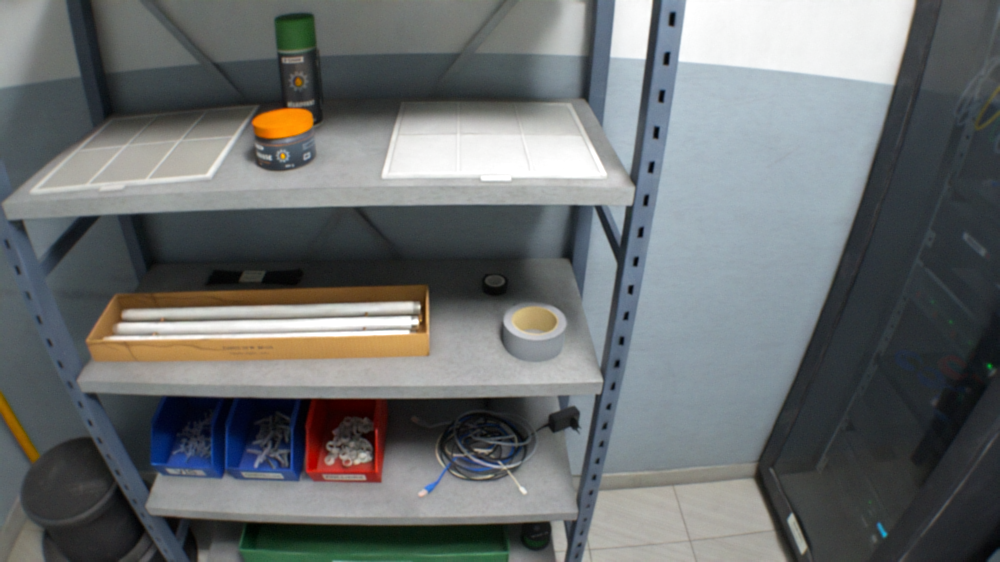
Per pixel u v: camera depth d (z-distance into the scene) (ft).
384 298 3.843
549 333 3.468
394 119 3.348
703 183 4.226
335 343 3.403
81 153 2.957
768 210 4.382
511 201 2.725
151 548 4.515
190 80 3.544
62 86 3.444
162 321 3.563
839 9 3.527
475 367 3.458
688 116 3.932
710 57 3.705
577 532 4.244
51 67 3.360
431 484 4.216
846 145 4.100
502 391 3.382
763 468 5.919
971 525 3.633
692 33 3.611
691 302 4.826
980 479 3.263
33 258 2.784
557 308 3.940
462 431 4.614
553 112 3.482
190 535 5.261
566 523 4.813
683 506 5.958
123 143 3.058
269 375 3.323
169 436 4.281
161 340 3.271
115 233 4.110
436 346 3.595
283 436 4.512
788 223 4.457
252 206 2.642
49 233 4.051
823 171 4.215
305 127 2.718
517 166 2.821
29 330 4.551
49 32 3.228
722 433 5.793
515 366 3.476
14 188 3.808
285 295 3.754
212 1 3.282
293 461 4.071
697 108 3.902
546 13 3.505
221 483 4.124
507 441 4.623
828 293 4.880
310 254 4.297
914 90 3.607
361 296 3.817
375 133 3.164
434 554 4.722
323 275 4.158
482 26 3.528
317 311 3.691
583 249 4.281
